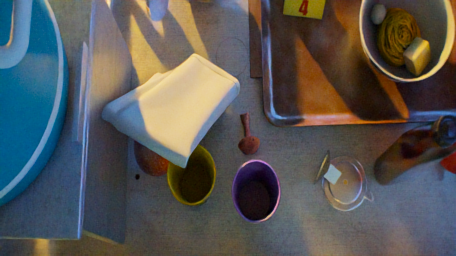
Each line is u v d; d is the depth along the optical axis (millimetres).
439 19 884
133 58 932
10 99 492
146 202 887
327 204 878
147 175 895
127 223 882
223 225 877
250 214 875
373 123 876
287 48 924
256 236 872
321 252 865
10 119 505
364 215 874
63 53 626
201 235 875
